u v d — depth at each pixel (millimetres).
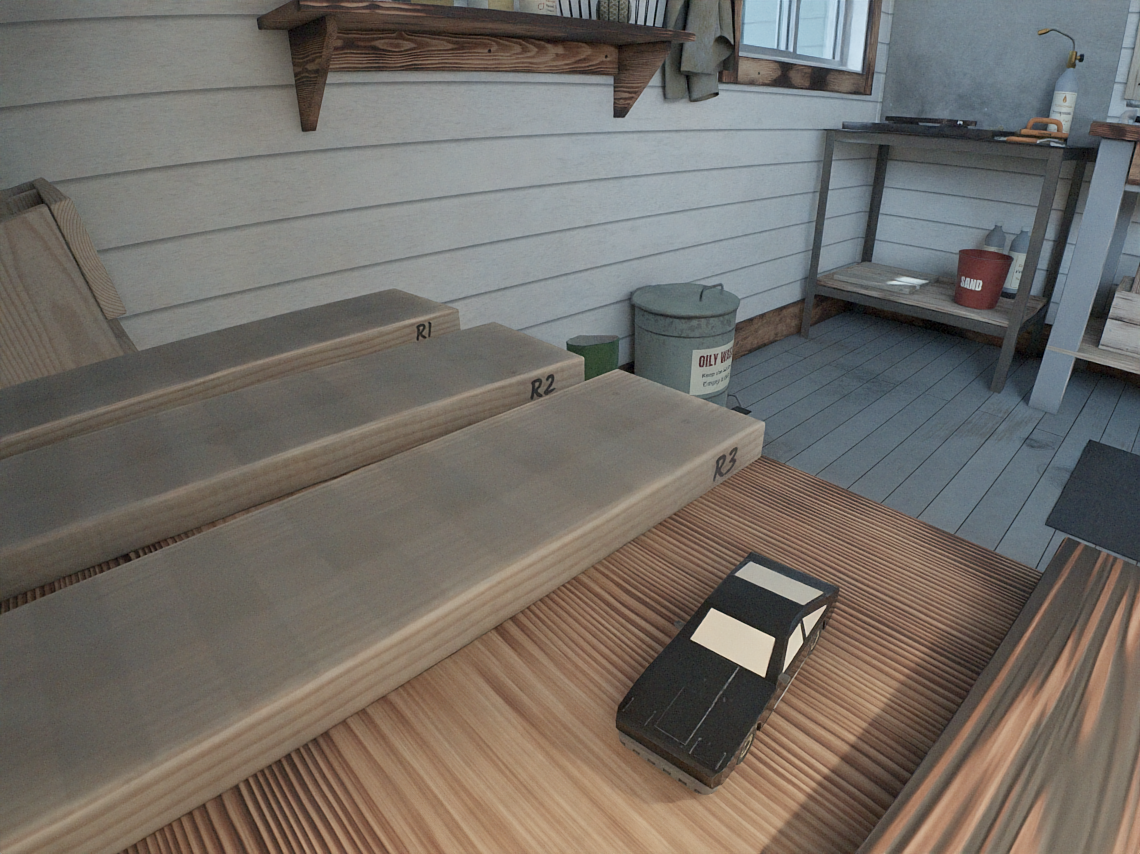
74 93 824
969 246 2400
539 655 180
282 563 188
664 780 144
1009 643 153
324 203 1147
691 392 1691
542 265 1560
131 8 832
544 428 266
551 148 1456
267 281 1124
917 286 2296
